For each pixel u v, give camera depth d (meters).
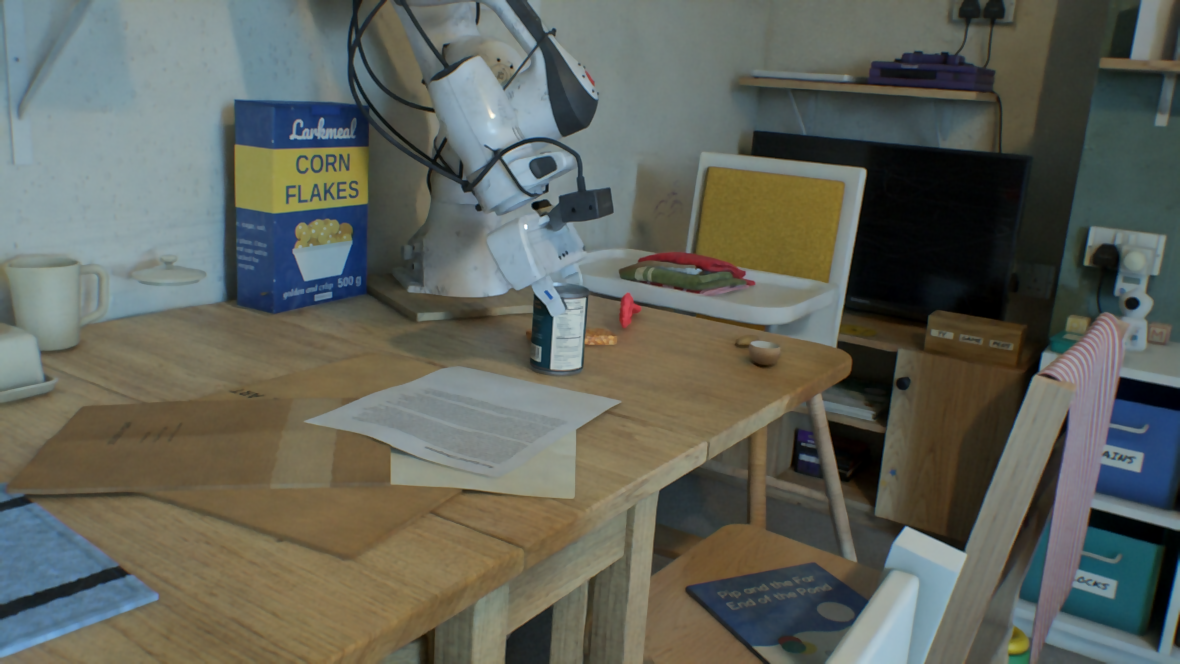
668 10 2.403
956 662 0.958
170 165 1.372
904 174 2.567
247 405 0.995
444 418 1.004
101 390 1.041
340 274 1.495
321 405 1.005
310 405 1.002
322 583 0.690
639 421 1.065
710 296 1.583
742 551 1.422
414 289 1.529
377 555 0.734
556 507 0.835
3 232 1.204
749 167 2.061
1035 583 2.117
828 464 2.032
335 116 1.430
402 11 1.427
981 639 1.234
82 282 1.298
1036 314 2.605
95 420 0.945
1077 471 1.042
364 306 1.478
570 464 0.926
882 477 2.523
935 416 2.424
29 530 0.729
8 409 0.971
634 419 1.069
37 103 1.209
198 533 0.749
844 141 2.639
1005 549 0.915
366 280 1.591
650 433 1.027
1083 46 2.449
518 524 0.799
